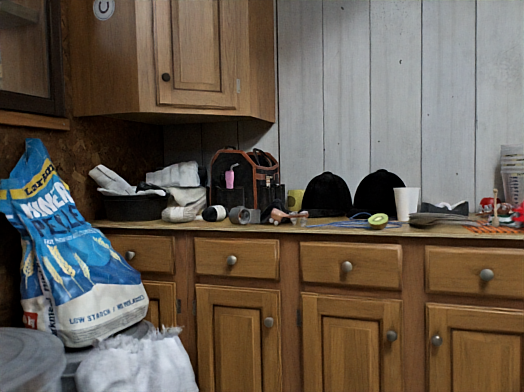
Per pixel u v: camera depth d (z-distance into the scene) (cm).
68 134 178.3
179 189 201.6
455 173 188.2
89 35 175.0
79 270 136.3
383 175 179.5
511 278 126.5
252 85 188.2
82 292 132.7
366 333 141.5
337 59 202.9
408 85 193.0
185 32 172.6
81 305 130.6
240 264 155.4
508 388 128.3
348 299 143.0
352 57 200.5
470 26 183.6
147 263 168.9
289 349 152.8
